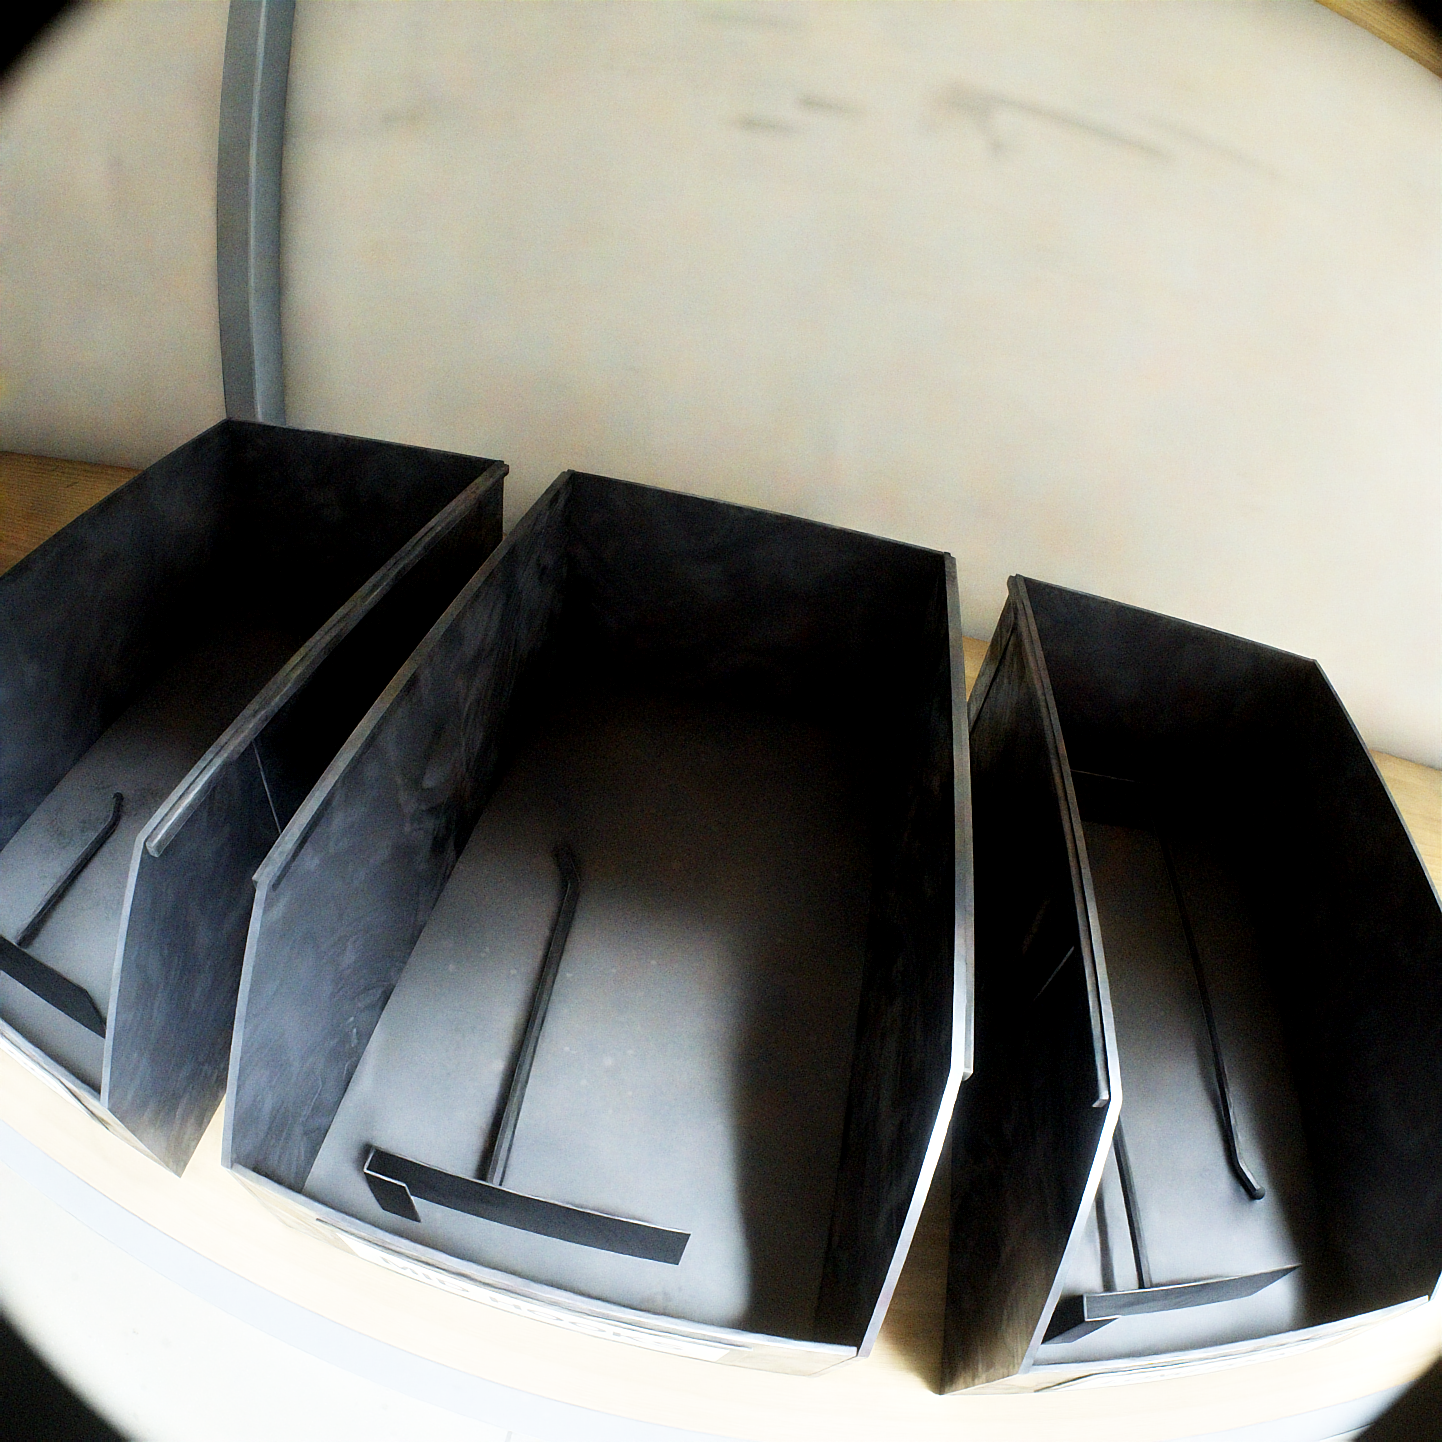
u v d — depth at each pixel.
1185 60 0.296
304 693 0.253
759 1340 0.162
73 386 0.514
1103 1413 0.183
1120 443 0.435
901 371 0.437
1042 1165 0.194
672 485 0.502
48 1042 0.217
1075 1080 0.193
